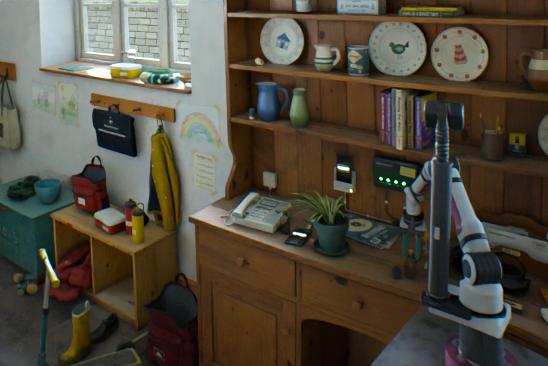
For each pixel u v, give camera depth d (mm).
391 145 2171
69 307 3282
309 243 2217
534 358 1490
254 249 2305
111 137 3534
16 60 4417
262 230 2340
